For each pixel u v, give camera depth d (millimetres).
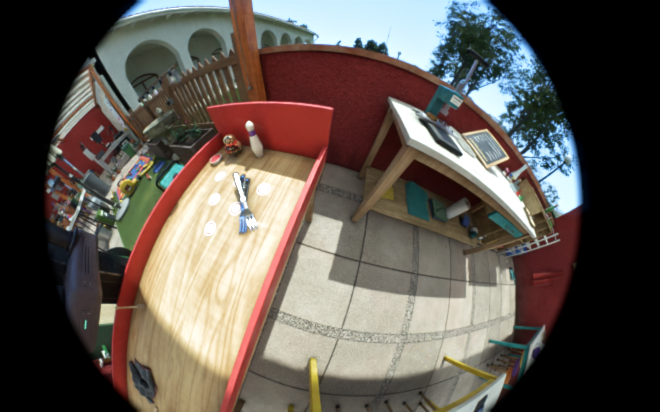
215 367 130
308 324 619
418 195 871
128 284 138
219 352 157
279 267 242
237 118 369
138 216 839
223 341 176
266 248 304
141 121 1167
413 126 335
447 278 716
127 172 1279
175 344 130
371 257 839
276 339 554
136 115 992
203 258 273
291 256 830
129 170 1251
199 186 388
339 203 1042
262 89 680
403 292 704
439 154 277
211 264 269
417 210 828
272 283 219
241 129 415
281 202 368
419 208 835
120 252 362
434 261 801
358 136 893
